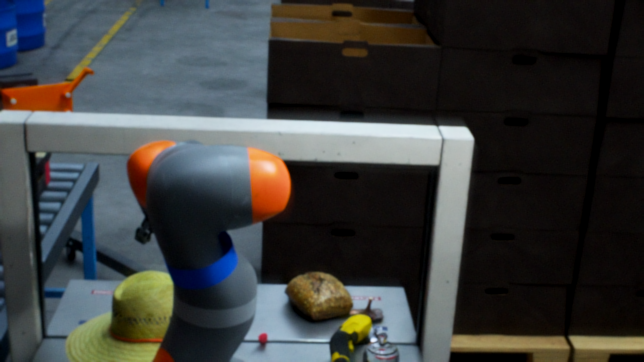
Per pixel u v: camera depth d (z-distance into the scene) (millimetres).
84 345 2192
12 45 8012
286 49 3296
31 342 2204
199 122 2088
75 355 2167
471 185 3547
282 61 3311
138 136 2044
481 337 3770
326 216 3539
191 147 1618
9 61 8008
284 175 1489
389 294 2592
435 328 2281
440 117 3437
